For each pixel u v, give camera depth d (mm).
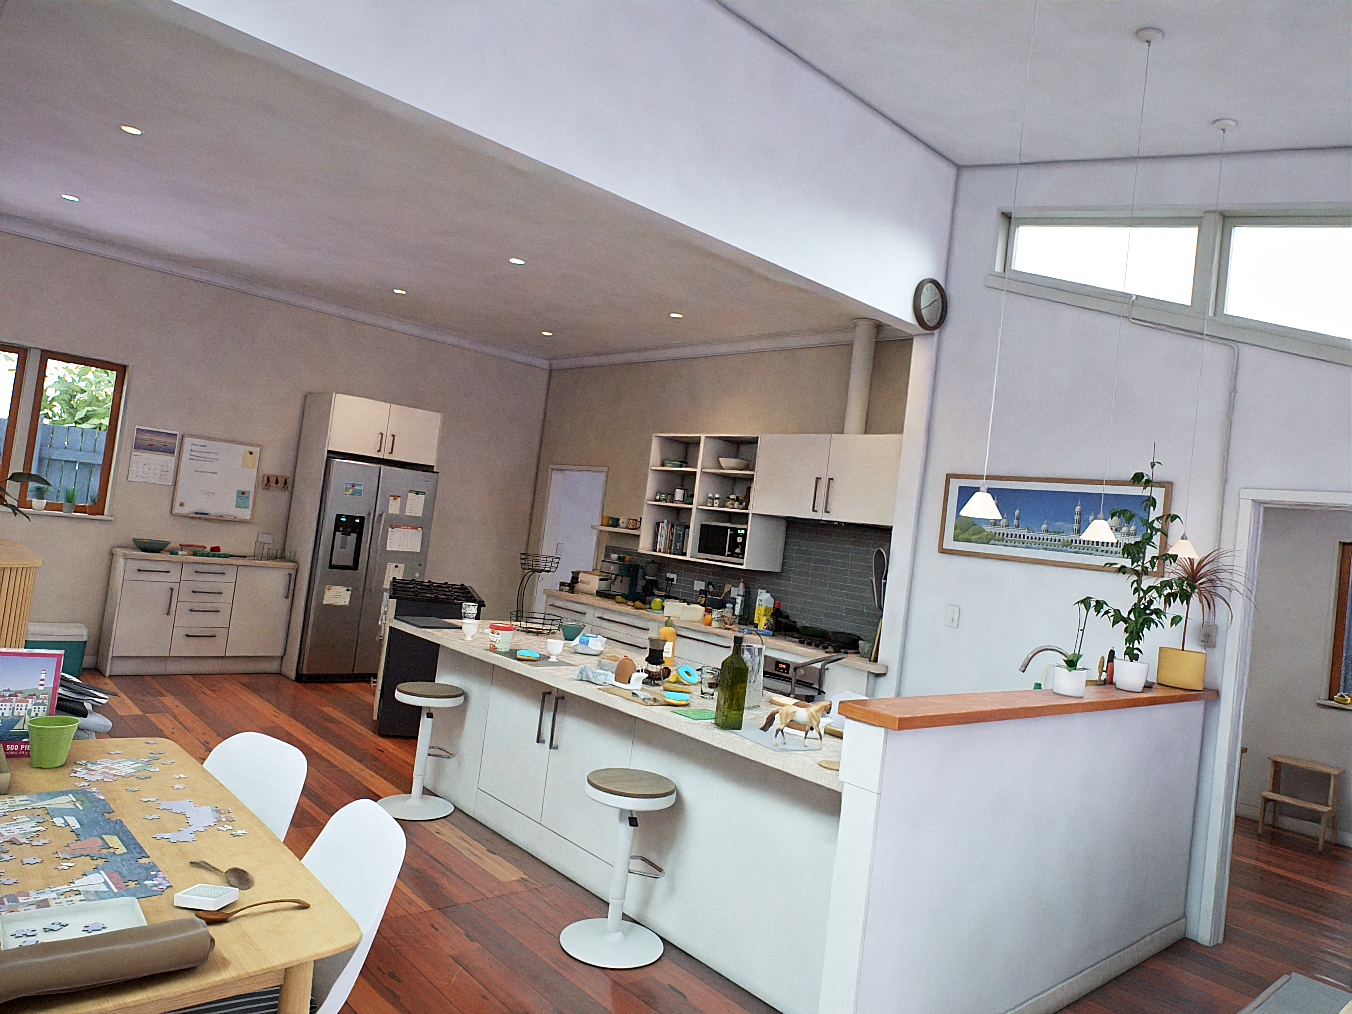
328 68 2952
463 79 3273
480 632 4631
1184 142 4359
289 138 4198
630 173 3802
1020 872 3021
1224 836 4054
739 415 7226
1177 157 4532
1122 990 3473
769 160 4362
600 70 3674
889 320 5223
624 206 3889
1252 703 6547
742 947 3147
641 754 3647
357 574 7303
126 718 5501
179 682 6601
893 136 5017
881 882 2479
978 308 5251
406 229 5396
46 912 1544
